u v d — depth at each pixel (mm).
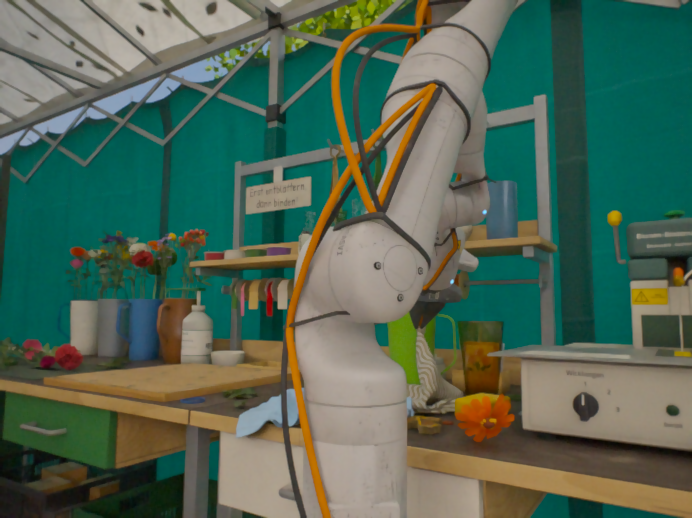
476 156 708
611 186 1476
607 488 580
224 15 2315
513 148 1620
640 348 921
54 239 3167
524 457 660
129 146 2824
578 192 1522
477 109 675
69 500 1627
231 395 1099
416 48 517
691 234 891
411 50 524
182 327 1765
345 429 409
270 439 855
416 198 442
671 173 1382
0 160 3512
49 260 3168
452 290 930
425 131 464
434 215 458
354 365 427
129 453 1159
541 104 1324
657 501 553
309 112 2119
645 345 916
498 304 1596
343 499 404
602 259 1474
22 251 3325
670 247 906
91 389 1183
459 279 1318
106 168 2890
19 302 3289
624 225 1448
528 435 780
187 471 1028
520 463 638
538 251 1176
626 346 1050
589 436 714
